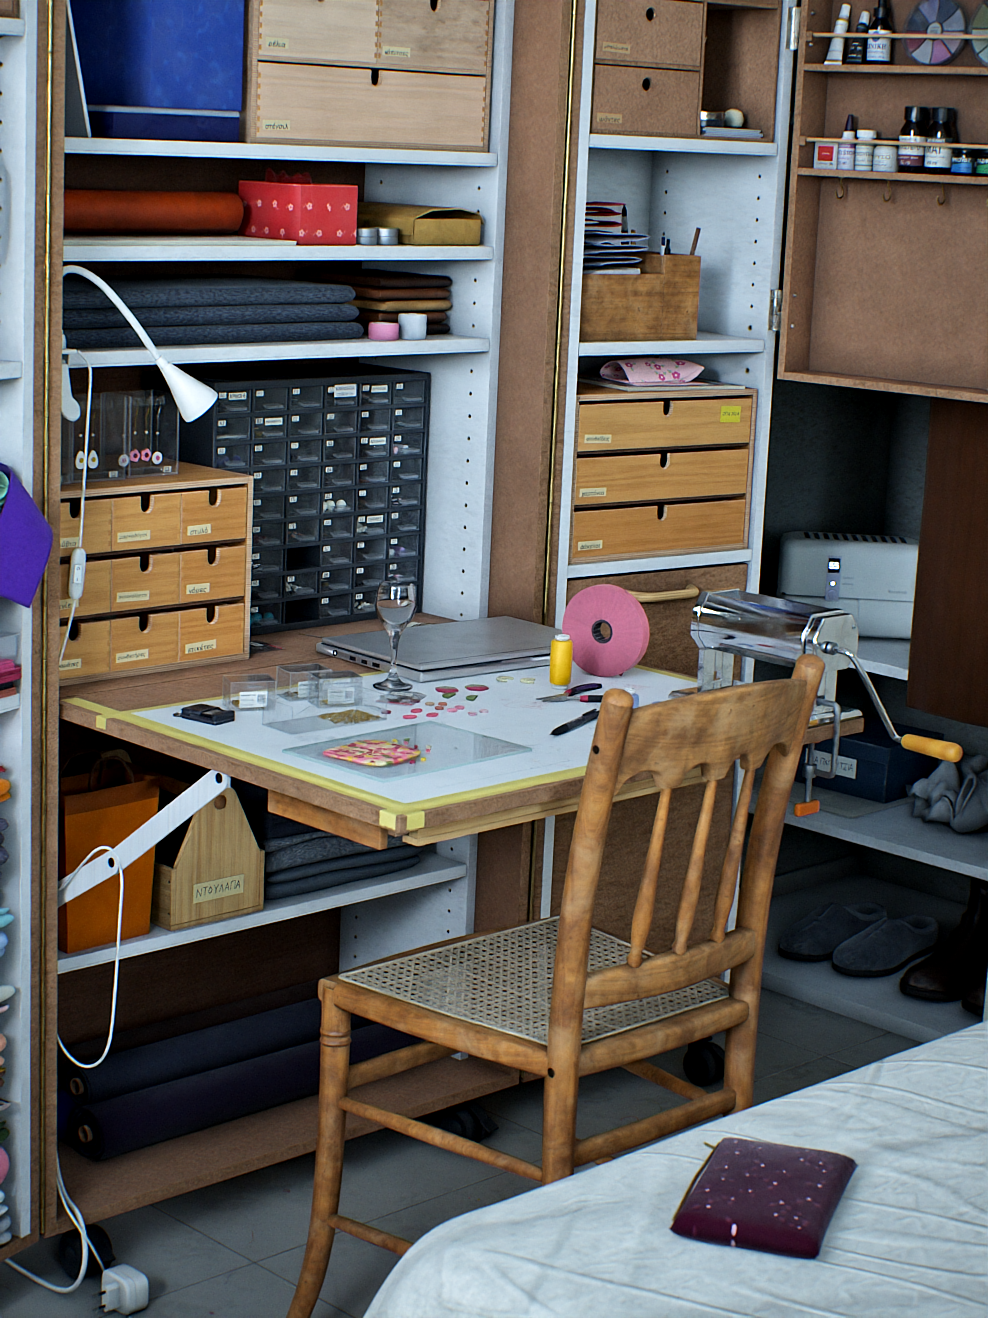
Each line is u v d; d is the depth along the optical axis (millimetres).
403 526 3588
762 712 2685
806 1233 2153
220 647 3193
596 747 2556
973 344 3518
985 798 4148
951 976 4224
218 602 3241
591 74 3350
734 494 3682
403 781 2643
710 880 3798
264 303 3202
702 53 3475
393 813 2522
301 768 2678
